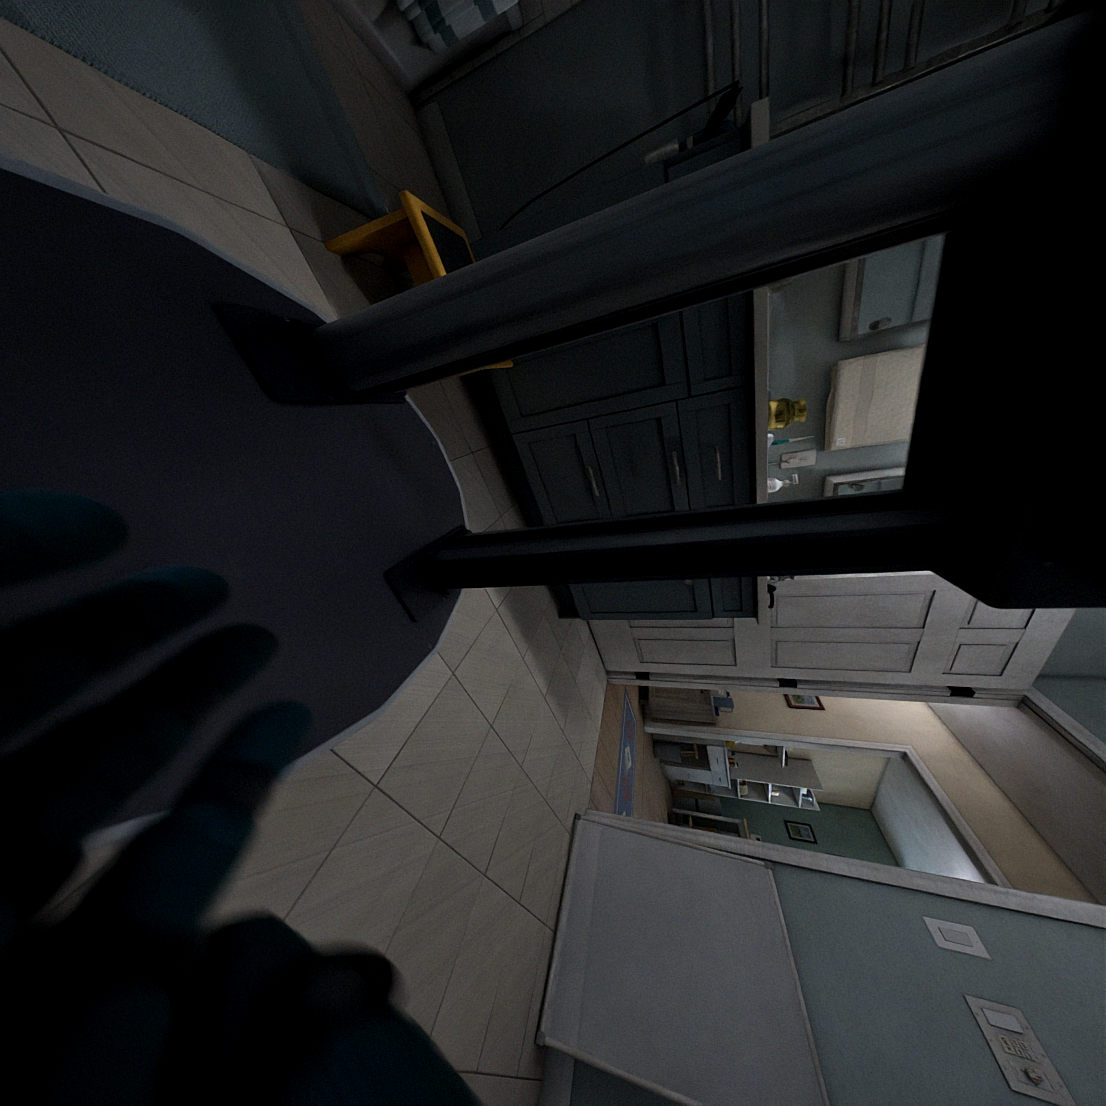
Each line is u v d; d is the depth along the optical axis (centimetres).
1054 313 21.5
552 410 113.0
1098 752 145.7
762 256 25.1
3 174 20.6
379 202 91.1
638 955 115.0
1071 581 26.6
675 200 24.0
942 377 30.4
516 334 31.9
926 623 163.1
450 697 89.4
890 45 88.4
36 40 40.0
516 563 44.7
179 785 23.7
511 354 38.0
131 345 24.7
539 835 122.1
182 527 25.8
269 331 33.3
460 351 33.9
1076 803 200.1
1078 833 201.6
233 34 61.3
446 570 48.7
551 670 154.2
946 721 297.0
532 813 119.8
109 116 44.9
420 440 52.9
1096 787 188.3
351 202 81.7
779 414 97.9
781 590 172.0
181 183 51.1
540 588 156.3
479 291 29.9
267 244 61.9
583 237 26.3
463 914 82.5
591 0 95.2
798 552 34.6
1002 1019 95.7
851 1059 95.5
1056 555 25.9
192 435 27.2
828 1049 97.6
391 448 47.0
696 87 99.4
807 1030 99.9
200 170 53.7
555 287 28.4
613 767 227.0
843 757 422.5
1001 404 25.6
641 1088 98.1
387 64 102.3
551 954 117.8
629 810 248.1
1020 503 25.4
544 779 132.1
